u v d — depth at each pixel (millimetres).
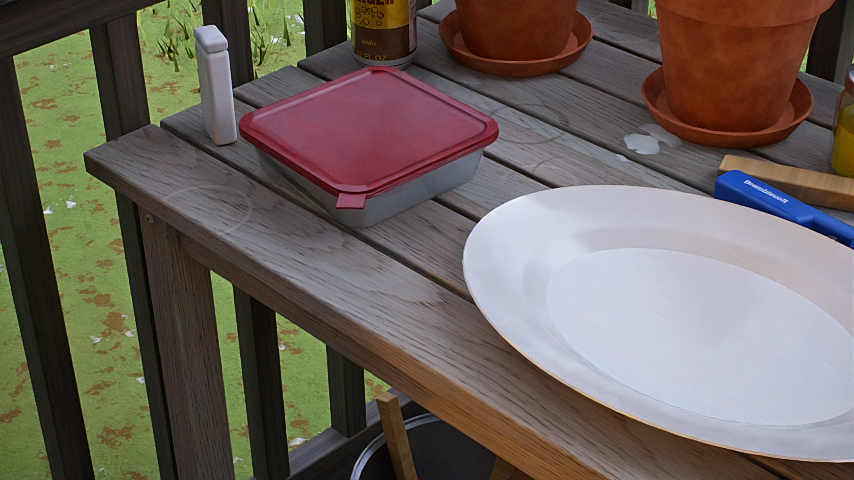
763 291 1081
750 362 1008
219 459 1454
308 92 1273
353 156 1182
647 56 1439
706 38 1223
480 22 1392
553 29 1395
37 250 1346
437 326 1060
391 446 1669
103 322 2870
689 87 1270
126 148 1294
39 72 3827
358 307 1082
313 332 1183
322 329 1170
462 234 1165
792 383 988
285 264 1132
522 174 1256
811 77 1392
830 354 1015
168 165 1267
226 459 1462
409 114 1242
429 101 1262
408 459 1674
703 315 1056
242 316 1618
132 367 2746
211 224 1184
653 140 1290
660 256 1123
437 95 1264
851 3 1394
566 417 971
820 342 1027
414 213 1193
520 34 1386
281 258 1140
